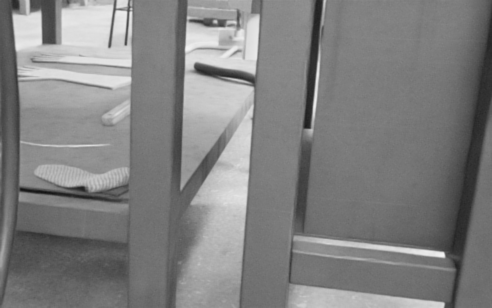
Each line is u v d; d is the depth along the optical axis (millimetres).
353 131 685
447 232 700
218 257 1065
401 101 670
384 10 648
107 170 892
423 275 673
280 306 695
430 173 686
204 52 3416
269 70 628
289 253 678
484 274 653
